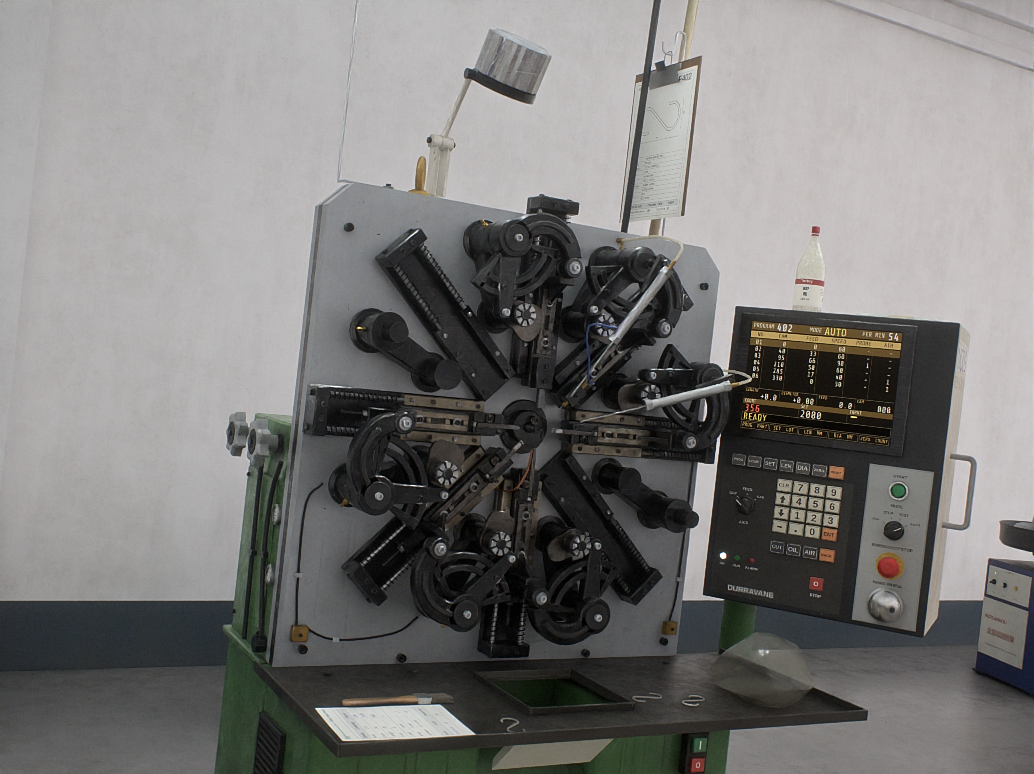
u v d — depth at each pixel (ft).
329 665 6.580
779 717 6.404
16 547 13.978
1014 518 22.809
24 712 12.642
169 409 14.749
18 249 12.510
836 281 20.120
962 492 22.031
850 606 7.337
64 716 12.657
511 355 6.998
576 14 17.254
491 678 6.684
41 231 13.881
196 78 14.641
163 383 14.692
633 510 7.532
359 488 6.135
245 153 15.003
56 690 13.510
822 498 7.440
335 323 6.463
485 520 6.979
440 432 6.716
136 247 14.423
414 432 6.633
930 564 7.131
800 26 19.353
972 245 21.716
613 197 17.783
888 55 20.363
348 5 15.541
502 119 16.772
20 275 12.537
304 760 5.914
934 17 20.846
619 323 7.252
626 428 7.292
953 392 7.209
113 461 14.458
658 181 7.527
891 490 7.244
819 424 7.450
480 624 7.030
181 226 14.671
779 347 7.586
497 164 16.781
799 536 7.497
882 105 20.372
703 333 7.713
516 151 16.918
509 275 6.557
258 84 15.026
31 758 11.352
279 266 15.319
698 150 18.504
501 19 16.659
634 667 7.303
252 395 15.258
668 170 7.439
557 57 17.145
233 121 14.901
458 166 16.483
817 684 17.883
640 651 7.635
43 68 12.512
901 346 7.240
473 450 6.857
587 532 7.234
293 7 15.181
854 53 19.974
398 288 6.601
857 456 7.353
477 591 6.591
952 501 21.913
